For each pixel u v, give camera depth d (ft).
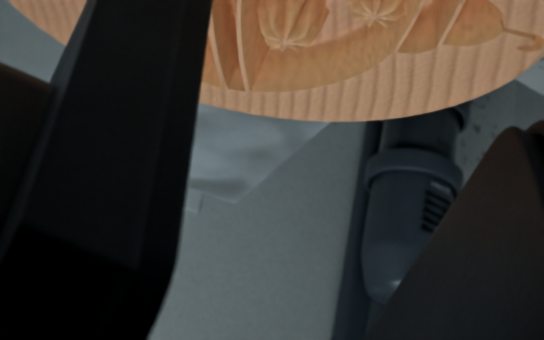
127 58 0.215
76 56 0.209
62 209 0.170
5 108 0.236
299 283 5.065
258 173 2.135
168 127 0.211
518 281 0.257
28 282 0.167
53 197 0.171
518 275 0.258
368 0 0.541
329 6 0.581
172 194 0.195
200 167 2.151
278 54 0.621
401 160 4.875
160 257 0.180
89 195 0.176
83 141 0.187
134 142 0.193
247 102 0.631
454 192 5.073
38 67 1.923
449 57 0.562
